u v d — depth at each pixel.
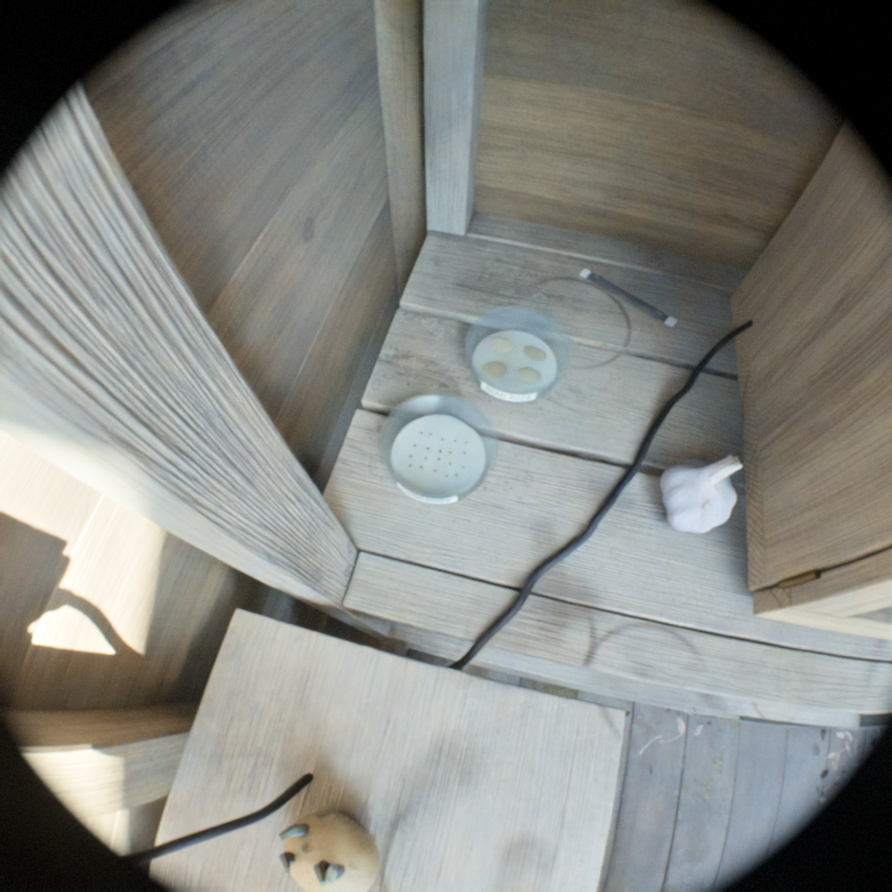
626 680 0.623
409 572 0.335
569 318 0.449
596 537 0.349
